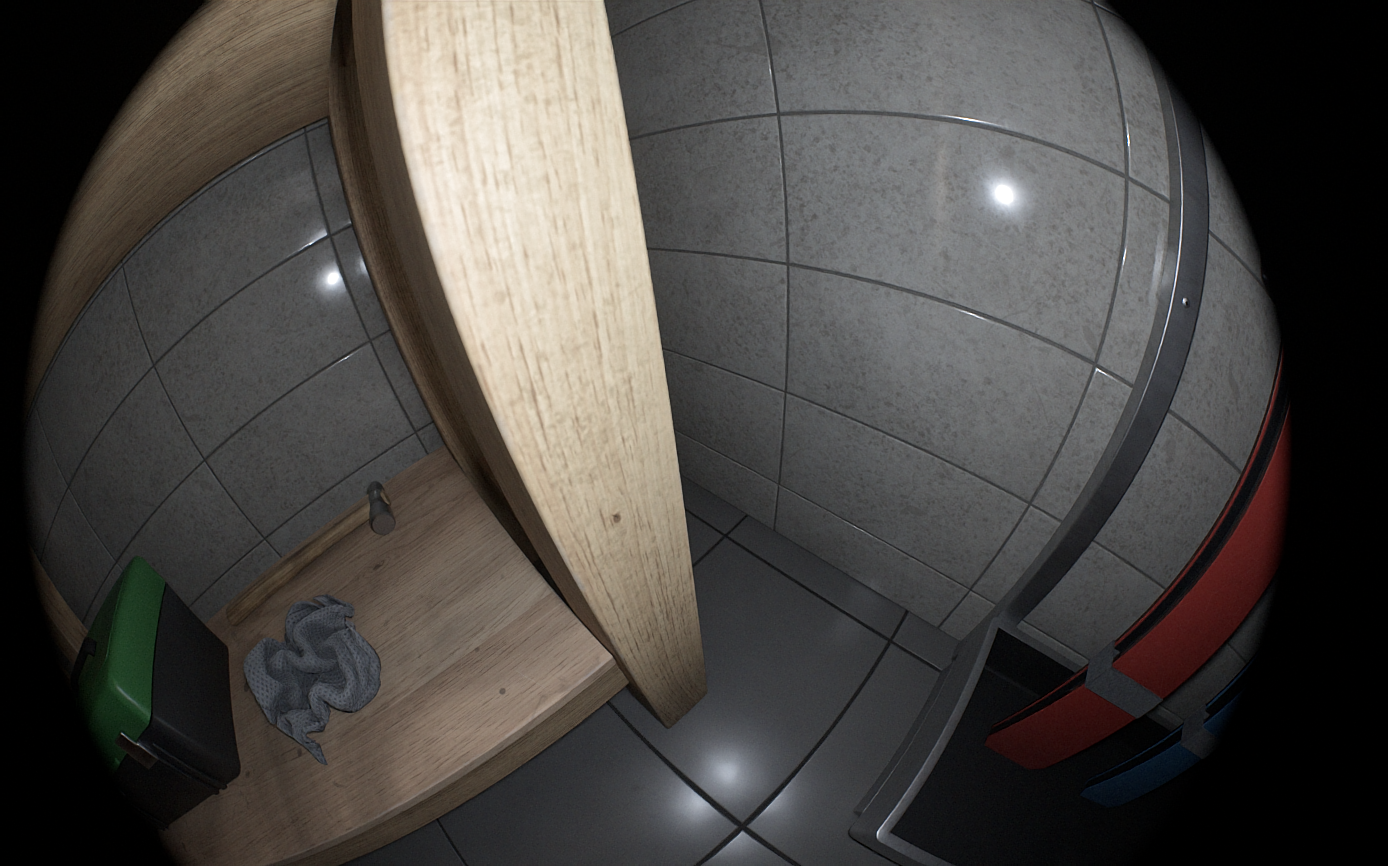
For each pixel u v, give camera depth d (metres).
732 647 0.476
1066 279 0.157
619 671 0.289
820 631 0.468
